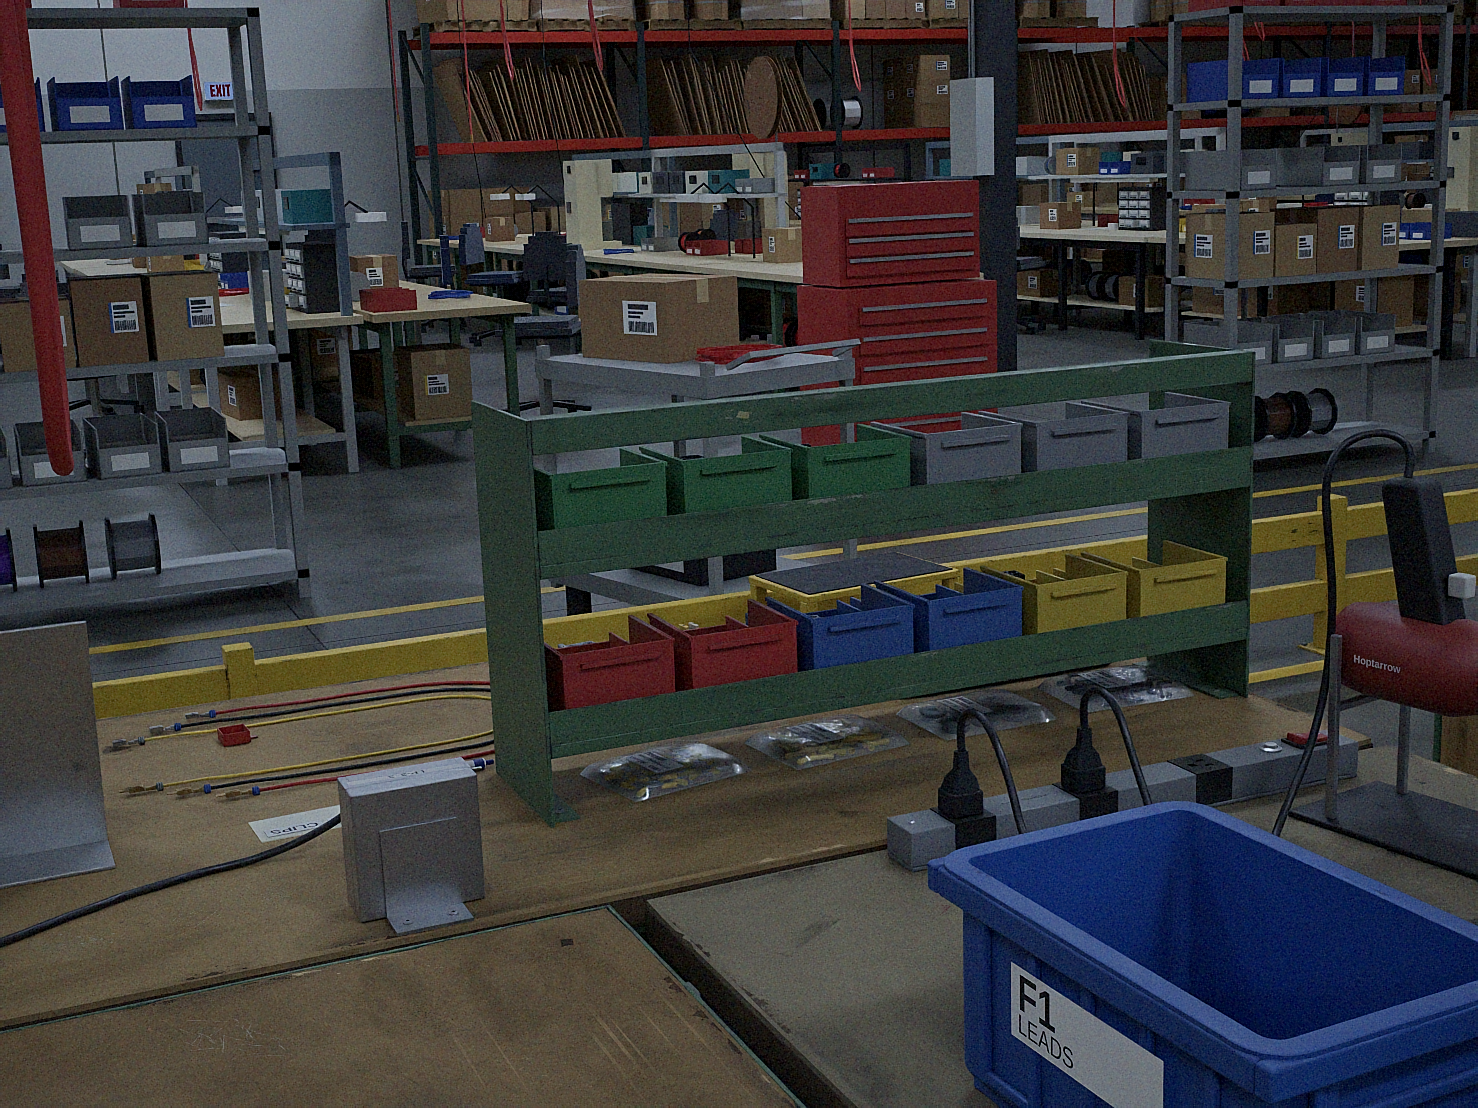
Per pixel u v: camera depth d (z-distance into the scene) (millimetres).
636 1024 1216
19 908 1452
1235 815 1552
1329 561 1485
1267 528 5038
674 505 1617
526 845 1545
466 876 1422
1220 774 1567
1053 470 1730
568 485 1548
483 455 1641
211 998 1279
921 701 1909
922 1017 1210
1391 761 1671
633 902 1441
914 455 1707
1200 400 1852
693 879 1460
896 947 1319
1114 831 1137
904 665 1700
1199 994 1168
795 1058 1177
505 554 1612
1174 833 1158
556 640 4229
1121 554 4849
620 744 1595
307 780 1716
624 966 1304
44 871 1518
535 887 1454
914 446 1705
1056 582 1771
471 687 2011
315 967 1322
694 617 4364
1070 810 1508
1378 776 1633
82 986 1306
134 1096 1145
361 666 4048
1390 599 5271
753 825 1571
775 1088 1125
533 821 1601
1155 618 1811
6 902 1465
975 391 1680
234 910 1431
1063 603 1778
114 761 1813
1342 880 1036
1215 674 1918
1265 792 1592
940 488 1683
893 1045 1174
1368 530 5190
